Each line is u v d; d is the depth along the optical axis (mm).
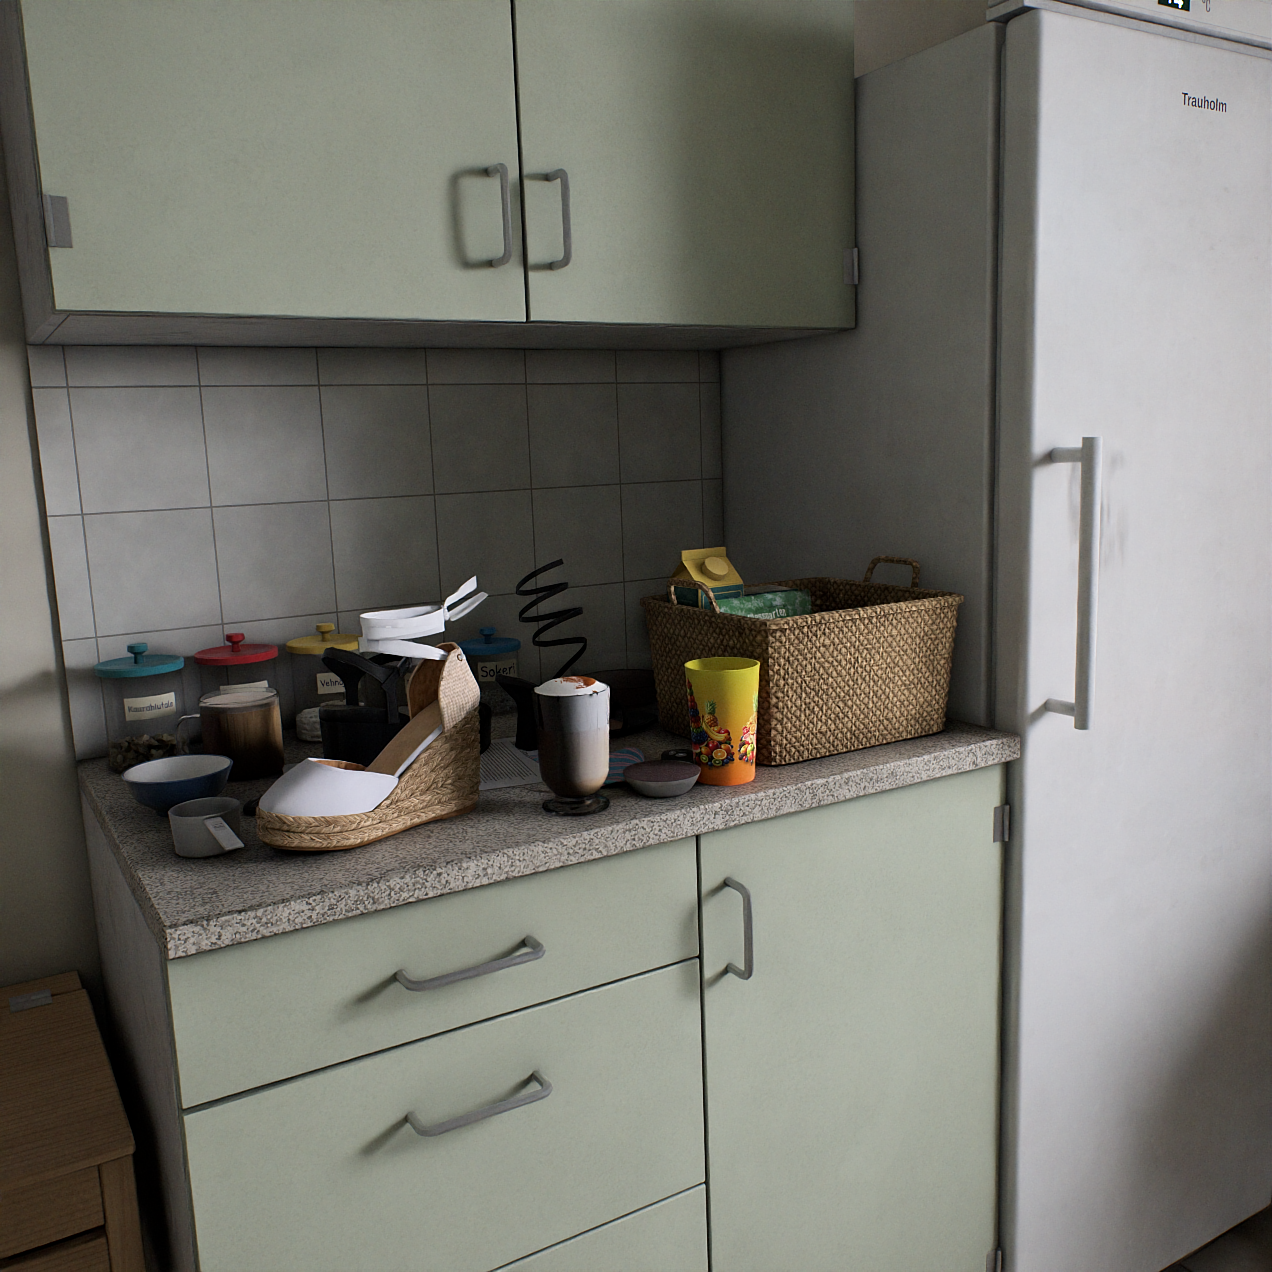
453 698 1155
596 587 1791
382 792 1112
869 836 1332
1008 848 1455
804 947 1303
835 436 1642
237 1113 996
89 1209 1102
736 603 1413
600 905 1158
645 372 1787
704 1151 1274
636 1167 1221
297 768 1090
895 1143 1418
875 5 1929
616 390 1766
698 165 1418
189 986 962
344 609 1595
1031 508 1373
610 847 1131
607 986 1176
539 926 1125
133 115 1102
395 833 1130
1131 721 1516
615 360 1758
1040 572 1393
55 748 1439
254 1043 996
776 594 1440
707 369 1843
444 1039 1088
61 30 1064
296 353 1520
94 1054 1265
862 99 1521
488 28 1265
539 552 1734
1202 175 1452
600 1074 1183
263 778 1342
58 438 1392
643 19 1357
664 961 1206
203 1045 974
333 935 1020
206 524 1490
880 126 1499
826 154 1513
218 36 1131
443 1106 1096
